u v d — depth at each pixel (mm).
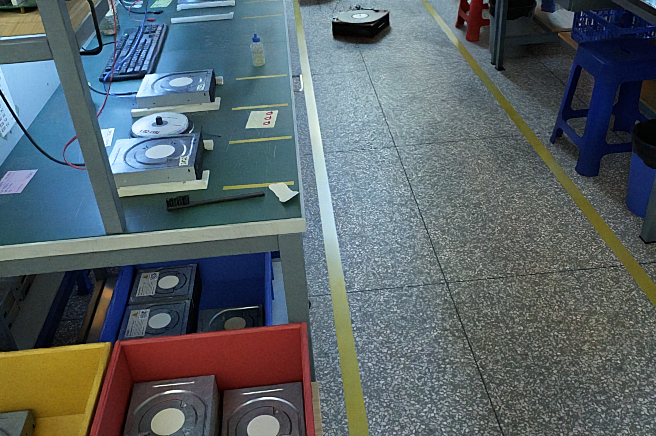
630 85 2819
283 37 1915
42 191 1220
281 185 1170
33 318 1898
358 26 4270
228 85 1618
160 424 1082
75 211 1151
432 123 3156
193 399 1127
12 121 1387
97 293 1890
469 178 2694
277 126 1398
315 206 2584
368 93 3519
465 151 2894
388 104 3380
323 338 1953
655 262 2159
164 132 1363
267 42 1885
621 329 1908
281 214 1101
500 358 1842
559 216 2420
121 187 1185
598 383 1744
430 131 3084
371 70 3807
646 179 2290
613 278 2104
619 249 2228
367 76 3731
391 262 2247
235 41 1911
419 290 2113
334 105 3411
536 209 2469
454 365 1830
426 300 2069
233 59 1779
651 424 1624
